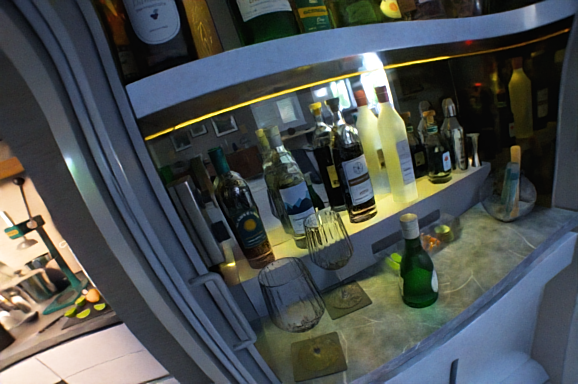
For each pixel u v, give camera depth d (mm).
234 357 294
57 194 513
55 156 493
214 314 306
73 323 745
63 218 529
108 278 596
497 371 754
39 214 945
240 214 548
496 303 476
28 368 729
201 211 347
